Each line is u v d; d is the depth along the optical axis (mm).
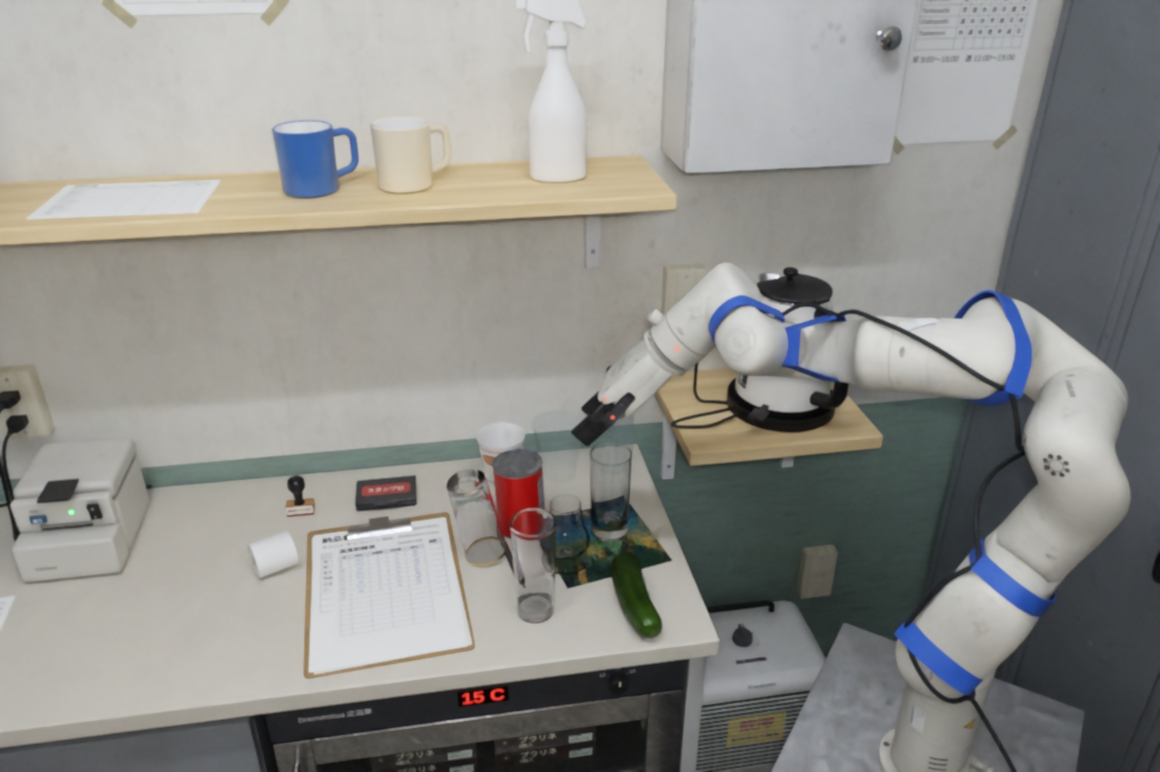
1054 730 1309
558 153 1292
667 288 1549
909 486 1888
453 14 1311
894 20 1271
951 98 1500
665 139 1419
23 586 1361
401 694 1215
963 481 1821
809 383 1451
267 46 1289
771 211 1542
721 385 1612
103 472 1386
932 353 960
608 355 1619
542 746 1442
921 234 1612
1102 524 926
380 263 1467
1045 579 1001
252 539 1460
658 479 1768
